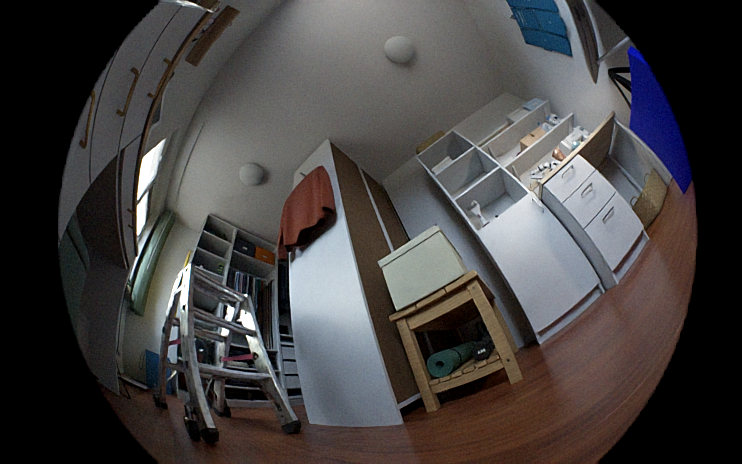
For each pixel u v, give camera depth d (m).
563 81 0.874
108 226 0.217
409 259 0.858
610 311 0.301
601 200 0.594
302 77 1.440
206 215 2.173
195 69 0.636
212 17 0.292
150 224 1.447
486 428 0.227
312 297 1.036
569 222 0.775
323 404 0.687
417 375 0.641
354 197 1.533
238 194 2.159
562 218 0.840
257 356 0.707
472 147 1.522
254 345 0.753
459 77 1.741
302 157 2.110
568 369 0.244
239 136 1.652
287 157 2.049
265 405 1.307
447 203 1.911
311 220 1.188
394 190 2.459
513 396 0.323
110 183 0.162
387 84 1.713
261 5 0.555
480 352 0.583
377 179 2.643
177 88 0.597
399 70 1.609
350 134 2.069
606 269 0.517
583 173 0.703
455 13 1.069
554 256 0.836
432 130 2.259
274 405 0.549
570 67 0.655
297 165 2.165
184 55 0.387
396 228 1.964
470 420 0.311
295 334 1.004
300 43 1.158
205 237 2.009
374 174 2.570
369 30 1.208
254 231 2.683
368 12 1.041
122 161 0.172
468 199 1.478
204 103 1.200
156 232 1.488
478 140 1.952
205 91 1.101
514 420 0.198
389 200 2.500
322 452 0.285
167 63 0.123
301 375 0.845
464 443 0.203
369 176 2.434
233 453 0.163
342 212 1.178
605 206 0.569
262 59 1.150
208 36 0.403
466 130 2.119
